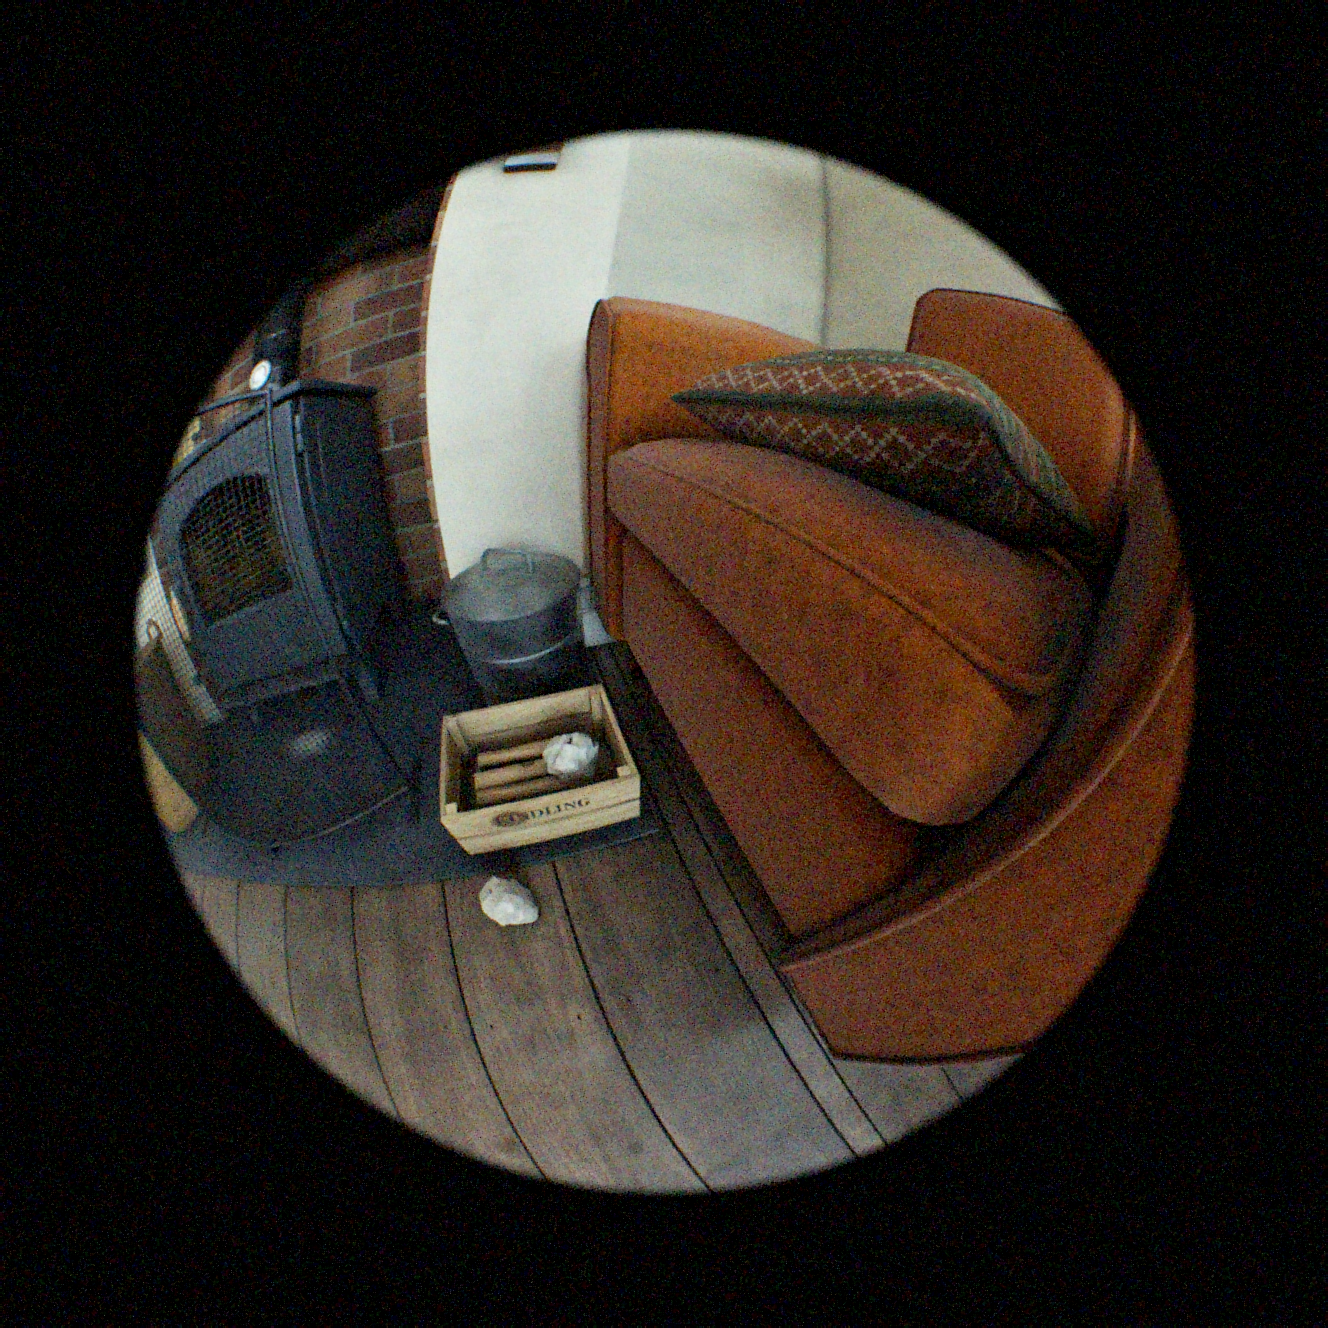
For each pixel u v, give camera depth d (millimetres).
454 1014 217
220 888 157
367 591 540
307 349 296
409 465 652
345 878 303
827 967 157
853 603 112
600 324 319
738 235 493
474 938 303
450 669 666
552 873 390
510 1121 116
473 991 249
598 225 263
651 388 347
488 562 521
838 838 173
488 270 268
